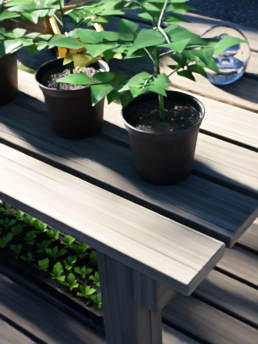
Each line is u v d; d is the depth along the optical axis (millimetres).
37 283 1445
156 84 775
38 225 1523
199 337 1318
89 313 1345
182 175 889
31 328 1360
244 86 1109
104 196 880
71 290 1374
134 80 788
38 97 1119
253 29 1298
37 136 1015
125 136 1001
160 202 863
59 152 975
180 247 789
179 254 779
